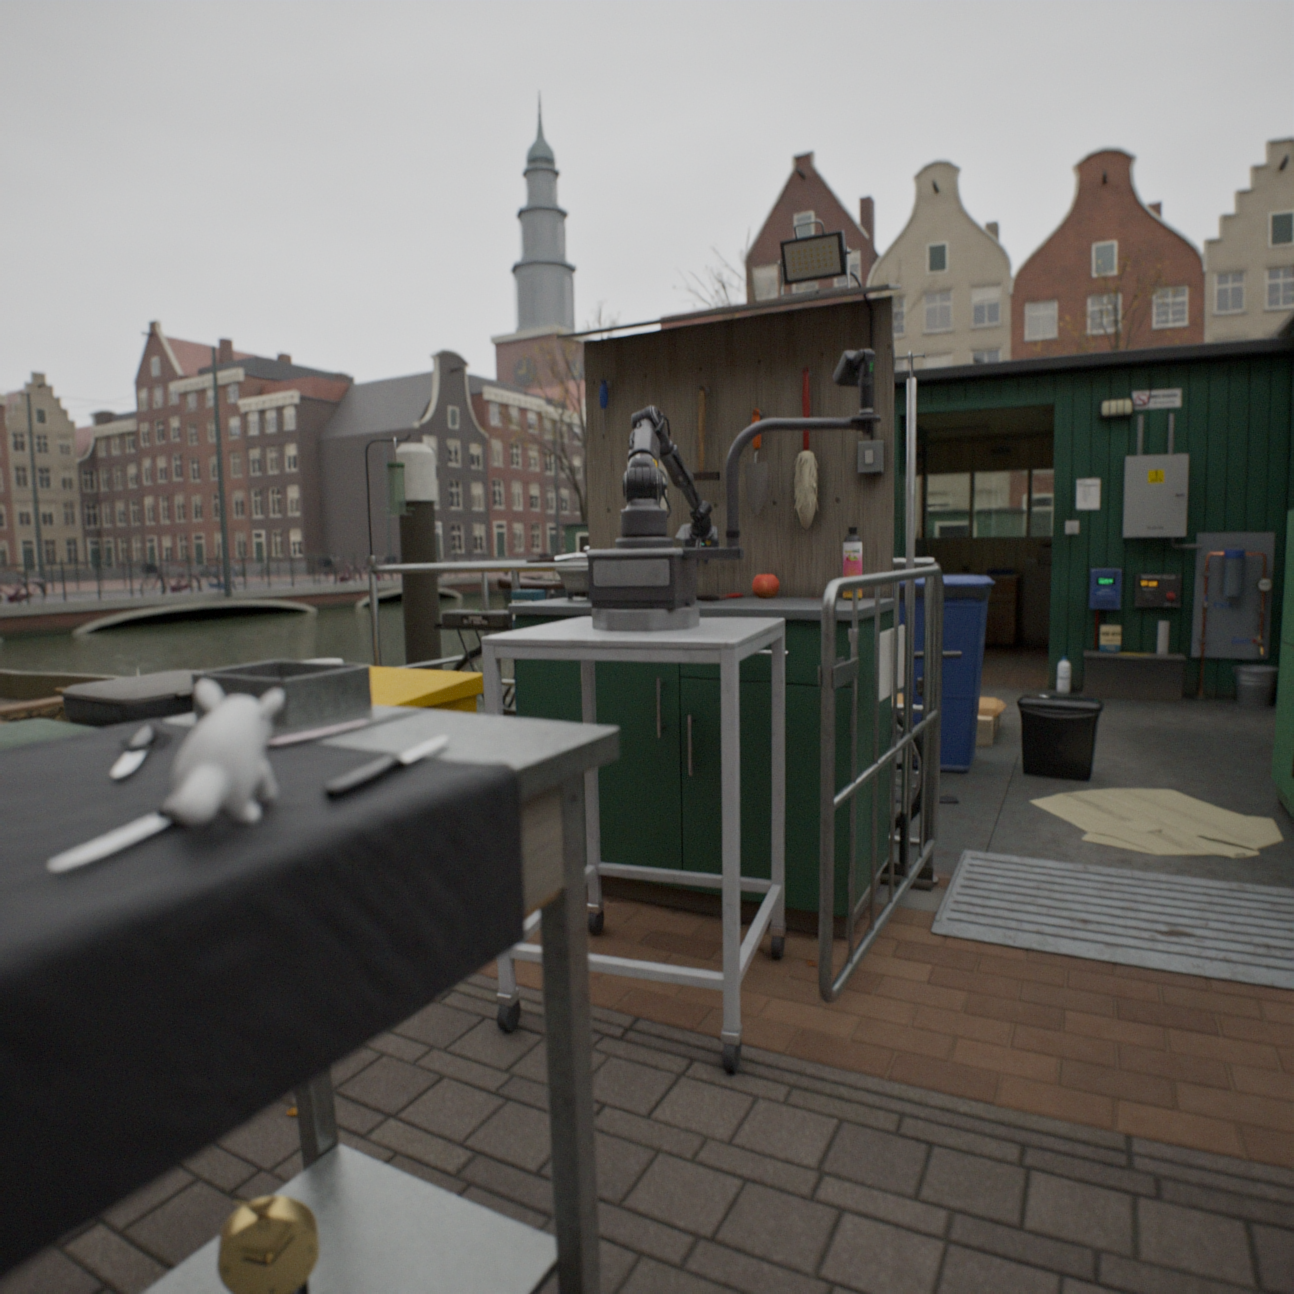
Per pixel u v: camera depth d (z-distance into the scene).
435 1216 1.064
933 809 2.582
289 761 0.800
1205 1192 1.298
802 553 2.621
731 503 1.784
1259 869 2.628
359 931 0.602
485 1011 1.945
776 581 2.582
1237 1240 1.196
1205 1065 1.635
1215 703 5.406
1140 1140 1.432
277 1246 0.909
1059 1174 1.368
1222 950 2.084
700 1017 1.903
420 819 0.656
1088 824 3.123
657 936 2.320
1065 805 3.357
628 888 2.572
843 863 2.204
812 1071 1.687
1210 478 5.469
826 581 2.596
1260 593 5.392
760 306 2.452
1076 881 2.577
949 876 2.685
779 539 2.650
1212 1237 1.206
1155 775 3.765
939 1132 1.488
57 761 0.809
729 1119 1.548
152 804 0.661
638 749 2.453
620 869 2.287
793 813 2.253
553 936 0.927
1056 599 6.002
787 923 2.340
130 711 2.269
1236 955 2.057
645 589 1.818
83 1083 0.427
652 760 2.436
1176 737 4.490
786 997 1.980
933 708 2.551
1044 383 5.876
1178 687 5.471
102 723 2.343
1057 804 3.374
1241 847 2.822
